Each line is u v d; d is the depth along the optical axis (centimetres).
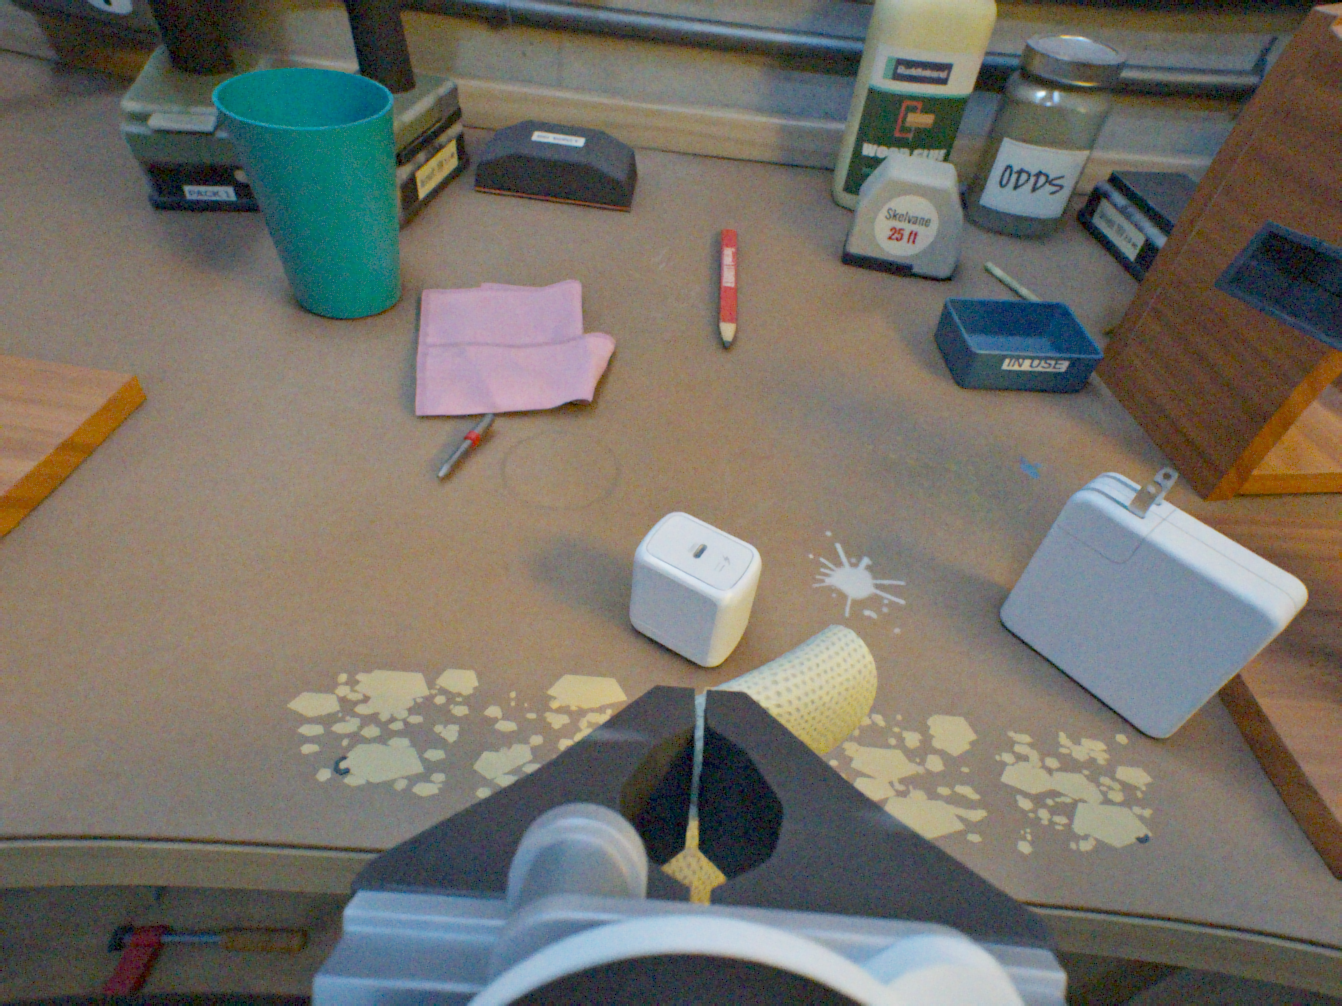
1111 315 59.8
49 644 32.4
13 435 38.0
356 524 38.3
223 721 30.7
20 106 65.1
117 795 28.5
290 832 28.1
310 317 49.8
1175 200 64.4
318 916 86.4
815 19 68.0
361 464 41.2
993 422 49.0
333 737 30.6
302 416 43.3
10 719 30.2
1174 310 47.3
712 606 31.1
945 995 7.4
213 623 33.7
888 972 7.5
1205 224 45.2
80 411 39.6
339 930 85.6
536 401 44.9
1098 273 64.4
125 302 49.0
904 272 60.8
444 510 39.4
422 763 30.2
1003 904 10.5
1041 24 67.8
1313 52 40.0
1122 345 51.5
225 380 44.8
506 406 44.6
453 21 69.2
